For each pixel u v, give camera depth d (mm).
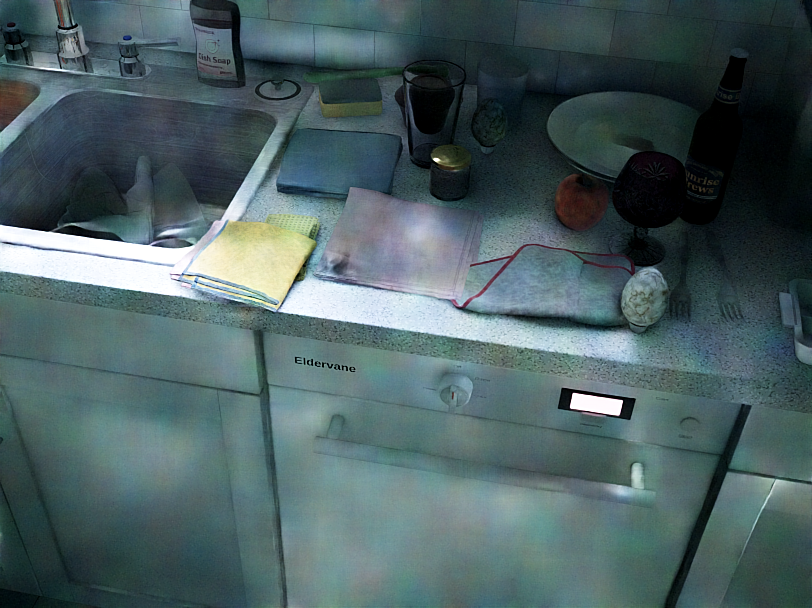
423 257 1190
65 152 1518
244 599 1606
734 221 1282
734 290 1165
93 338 1249
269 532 1455
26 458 1455
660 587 1367
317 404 1254
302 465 1341
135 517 1510
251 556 1505
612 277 1159
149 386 1290
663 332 1100
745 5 1404
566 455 1228
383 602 1525
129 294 1136
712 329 1107
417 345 1102
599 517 1294
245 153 1530
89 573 1646
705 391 1065
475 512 1337
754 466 1174
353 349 1172
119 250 1183
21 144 1395
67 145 1522
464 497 1320
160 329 1215
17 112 1564
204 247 1170
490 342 1078
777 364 1064
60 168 1507
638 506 1265
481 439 1239
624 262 1195
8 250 1181
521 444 1231
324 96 1452
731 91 1157
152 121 1527
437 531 1380
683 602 1375
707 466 1194
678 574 1383
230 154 1536
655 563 1335
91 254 1178
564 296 1128
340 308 1115
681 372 1054
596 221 1227
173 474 1419
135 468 1427
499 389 1170
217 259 1149
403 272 1165
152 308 1143
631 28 1457
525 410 1184
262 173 1330
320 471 1342
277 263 1133
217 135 1520
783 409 1061
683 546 1300
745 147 1436
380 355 1170
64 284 1145
